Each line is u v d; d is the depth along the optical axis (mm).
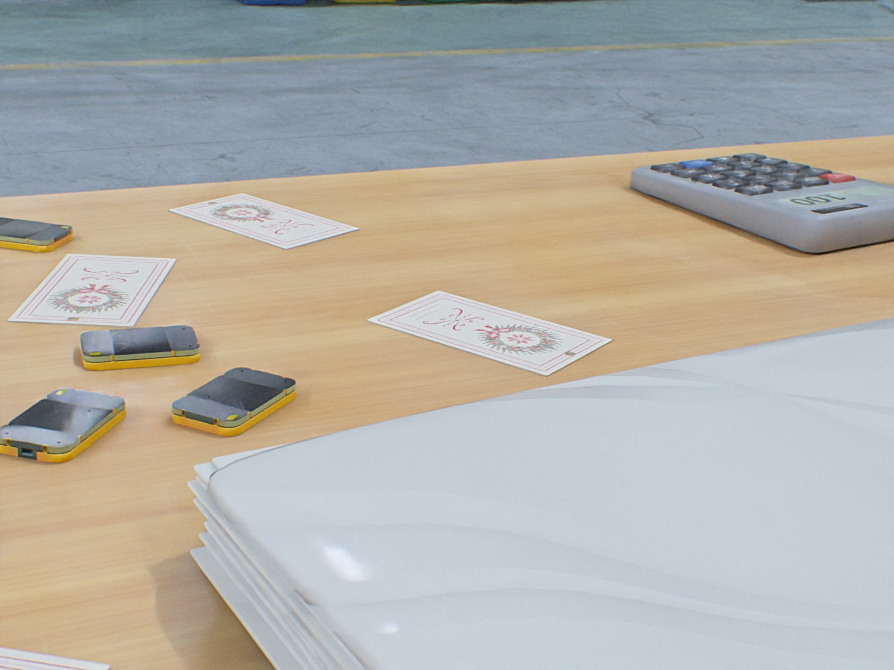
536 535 329
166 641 346
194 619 356
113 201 720
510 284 621
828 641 302
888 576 330
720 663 284
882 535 349
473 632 289
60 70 4997
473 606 297
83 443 444
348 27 6270
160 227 680
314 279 616
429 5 7097
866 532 350
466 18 6709
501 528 329
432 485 349
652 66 5634
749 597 317
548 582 307
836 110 4924
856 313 604
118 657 339
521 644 284
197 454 446
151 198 728
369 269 632
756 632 301
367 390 501
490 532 327
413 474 356
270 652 337
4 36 5635
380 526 330
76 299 576
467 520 332
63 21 6073
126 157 3836
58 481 424
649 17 7031
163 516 407
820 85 5388
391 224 702
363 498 344
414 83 5058
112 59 5251
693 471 372
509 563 314
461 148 4115
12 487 419
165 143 4011
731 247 690
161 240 660
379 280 618
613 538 335
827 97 5154
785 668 288
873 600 320
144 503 414
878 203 708
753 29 6784
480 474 356
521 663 278
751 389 418
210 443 454
